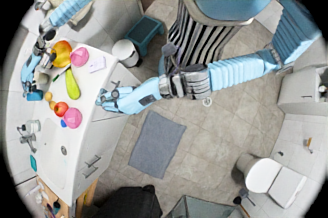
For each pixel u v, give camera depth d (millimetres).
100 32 789
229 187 1351
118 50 1003
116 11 788
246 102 1328
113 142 1044
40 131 462
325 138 493
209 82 273
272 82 1327
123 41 1009
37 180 518
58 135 594
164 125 1313
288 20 102
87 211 1094
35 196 423
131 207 898
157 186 1338
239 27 309
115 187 1333
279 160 1128
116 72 557
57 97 460
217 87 284
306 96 742
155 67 1307
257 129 1338
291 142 1047
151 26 1090
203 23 284
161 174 1321
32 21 206
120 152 1323
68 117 413
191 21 315
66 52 386
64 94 461
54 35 226
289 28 117
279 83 1330
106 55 460
